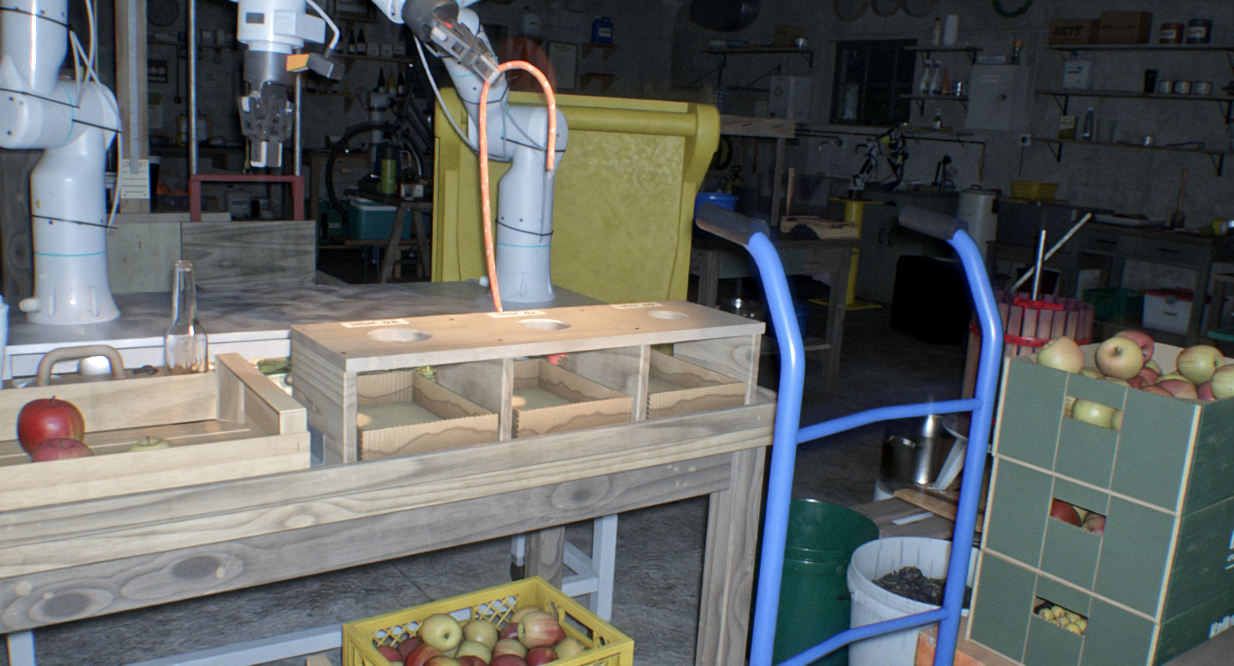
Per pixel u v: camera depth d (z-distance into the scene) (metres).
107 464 1.053
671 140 3.135
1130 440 1.418
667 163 3.149
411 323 1.413
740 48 9.451
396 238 5.958
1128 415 1.418
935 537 2.583
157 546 1.070
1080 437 1.479
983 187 7.664
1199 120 6.338
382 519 1.263
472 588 2.743
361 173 8.876
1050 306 2.753
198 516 1.089
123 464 1.062
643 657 2.442
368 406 1.479
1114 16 6.502
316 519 1.170
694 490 1.561
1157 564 1.399
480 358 1.298
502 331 1.399
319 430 1.286
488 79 1.471
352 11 8.311
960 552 1.328
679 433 1.465
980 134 7.650
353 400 1.215
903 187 7.530
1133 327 6.234
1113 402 1.434
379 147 5.631
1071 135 6.911
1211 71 6.253
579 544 3.073
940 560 2.320
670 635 2.556
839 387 5.154
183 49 7.815
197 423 1.384
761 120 5.087
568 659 1.693
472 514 1.338
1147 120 6.611
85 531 1.024
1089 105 6.931
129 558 1.094
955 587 1.338
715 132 2.999
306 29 1.538
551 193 2.303
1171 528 1.380
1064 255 6.555
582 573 2.451
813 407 4.753
